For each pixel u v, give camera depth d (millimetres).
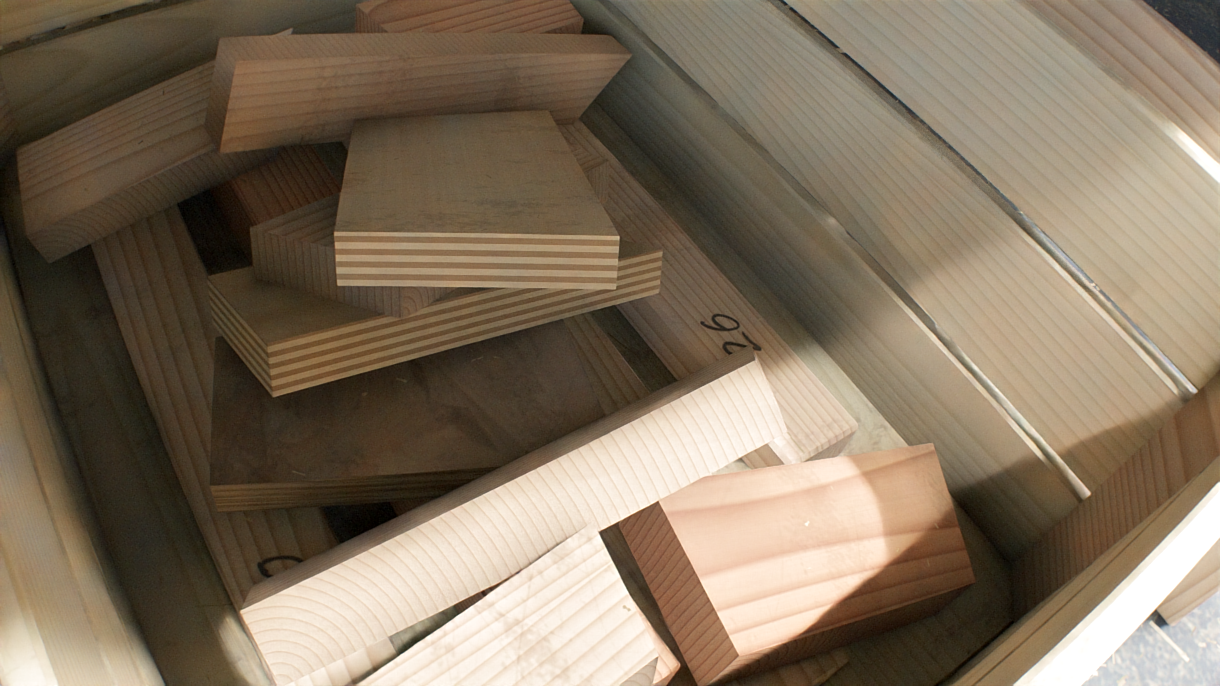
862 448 453
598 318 473
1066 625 190
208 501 347
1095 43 388
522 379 362
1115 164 315
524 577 285
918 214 403
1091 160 322
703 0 465
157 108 421
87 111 490
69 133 417
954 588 366
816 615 327
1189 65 358
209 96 384
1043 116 333
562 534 302
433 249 295
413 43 421
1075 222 338
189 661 334
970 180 375
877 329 450
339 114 412
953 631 400
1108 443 359
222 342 347
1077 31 393
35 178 404
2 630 133
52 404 368
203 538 365
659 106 529
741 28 451
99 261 406
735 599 318
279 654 277
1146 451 341
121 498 368
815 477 379
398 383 351
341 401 342
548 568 287
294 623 279
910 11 365
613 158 507
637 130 555
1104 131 313
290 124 399
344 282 297
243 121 381
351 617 283
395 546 288
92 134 416
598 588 283
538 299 367
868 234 433
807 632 320
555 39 481
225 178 423
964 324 403
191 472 353
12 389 242
